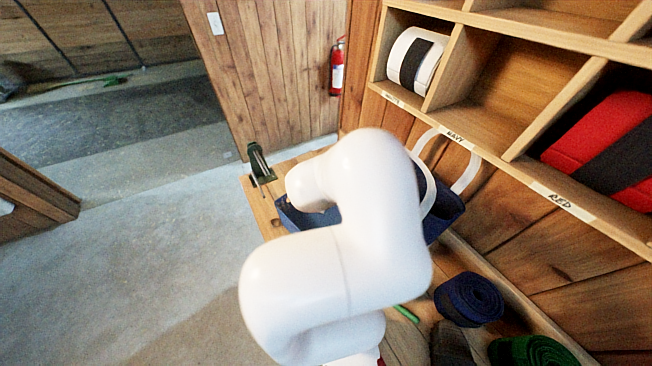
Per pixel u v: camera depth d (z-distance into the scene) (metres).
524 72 0.363
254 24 1.459
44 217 1.609
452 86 0.399
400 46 0.430
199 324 1.258
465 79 0.406
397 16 0.424
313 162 0.286
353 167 0.160
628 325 0.376
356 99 0.821
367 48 0.670
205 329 1.242
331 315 0.152
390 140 0.164
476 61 0.384
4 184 1.348
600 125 0.242
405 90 0.486
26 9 2.886
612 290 0.377
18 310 1.293
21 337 1.205
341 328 0.290
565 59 0.318
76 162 2.184
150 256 1.531
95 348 1.176
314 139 2.503
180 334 1.224
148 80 3.555
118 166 2.153
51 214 1.604
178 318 1.277
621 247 0.347
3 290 1.367
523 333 0.524
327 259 0.154
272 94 1.872
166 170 2.124
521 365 0.410
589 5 0.282
